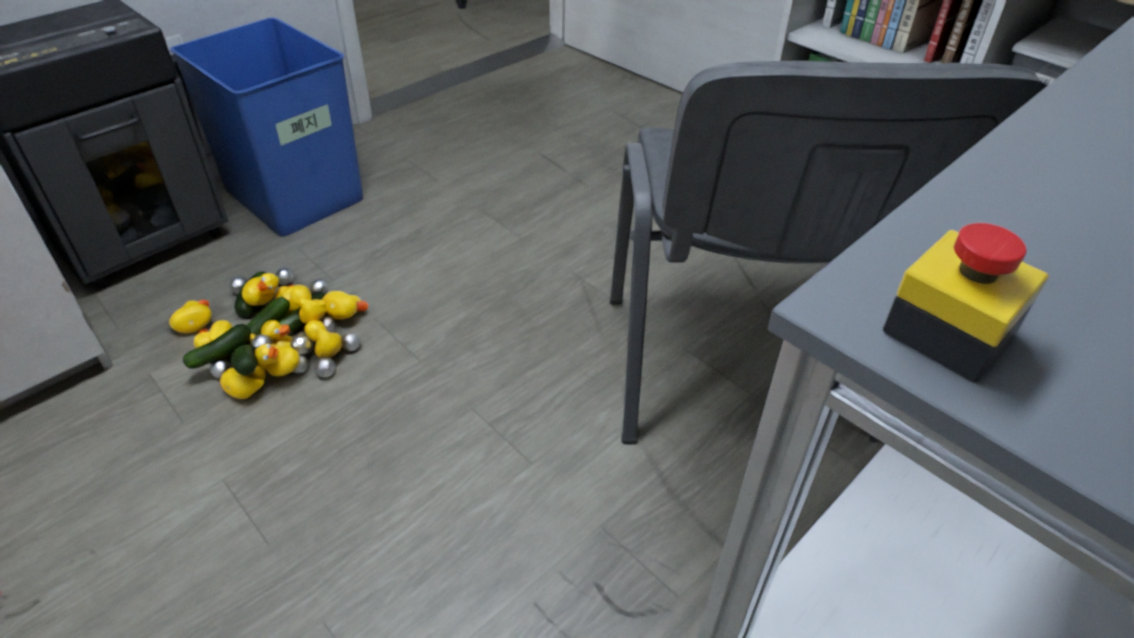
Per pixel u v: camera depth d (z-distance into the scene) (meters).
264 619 1.208
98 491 1.383
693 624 1.213
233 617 1.210
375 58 2.810
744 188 1.028
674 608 1.233
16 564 1.272
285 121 1.799
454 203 2.097
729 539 0.729
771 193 1.029
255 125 1.747
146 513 1.350
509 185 2.169
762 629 0.969
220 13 1.964
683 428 1.514
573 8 2.784
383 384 1.592
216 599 1.232
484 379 1.606
